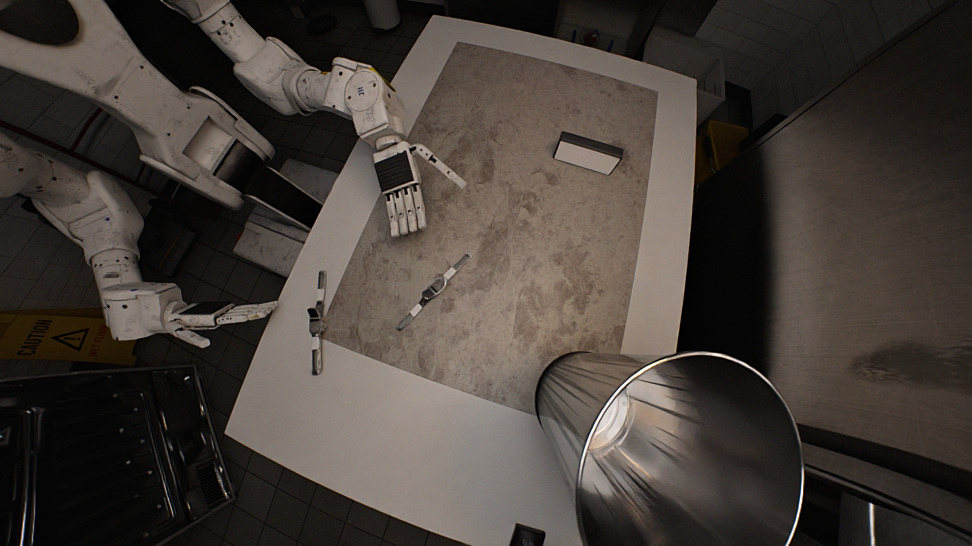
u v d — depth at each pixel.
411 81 0.716
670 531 0.264
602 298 0.555
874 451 0.213
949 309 0.220
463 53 0.740
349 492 0.465
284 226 1.026
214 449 1.115
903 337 0.248
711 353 0.225
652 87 0.708
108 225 0.452
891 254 0.279
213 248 1.451
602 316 0.546
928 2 0.732
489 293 0.560
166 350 1.297
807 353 0.363
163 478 0.860
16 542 0.539
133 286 0.400
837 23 1.014
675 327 0.539
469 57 0.735
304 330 0.544
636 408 0.467
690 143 0.659
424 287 0.564
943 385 0.210
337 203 0.620
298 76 0.494
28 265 0.957
